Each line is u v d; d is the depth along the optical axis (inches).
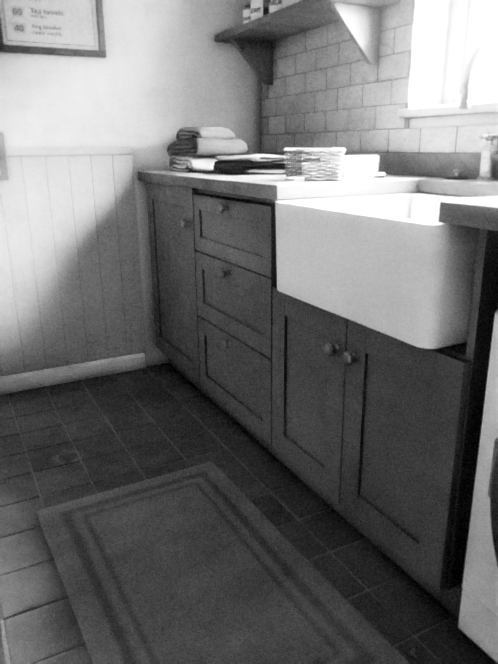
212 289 82.42
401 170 77.20
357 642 48.38
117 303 104.78
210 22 99.71
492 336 41.53
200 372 90.60
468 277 43.74
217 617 51.07
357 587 54.86
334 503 66.47
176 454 79.01
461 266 43.07
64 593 54.47
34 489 71.19
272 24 86.49
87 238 99.33
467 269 43.45
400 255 44.71
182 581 55.43
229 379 81.79
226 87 103.99
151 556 58.75
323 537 61.92
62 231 97.12
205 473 73.73
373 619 51.12
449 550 47.74
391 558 58.41
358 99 83.30
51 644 48.88
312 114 93.67
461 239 42.30
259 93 107.18
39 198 94.12
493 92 70.60
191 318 90.60
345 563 58.03
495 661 46.84
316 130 93.35
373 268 47.81
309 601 52.76
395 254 45.19
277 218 60.16
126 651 47.73
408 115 74.35
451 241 41.89
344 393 56.89
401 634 49.53
